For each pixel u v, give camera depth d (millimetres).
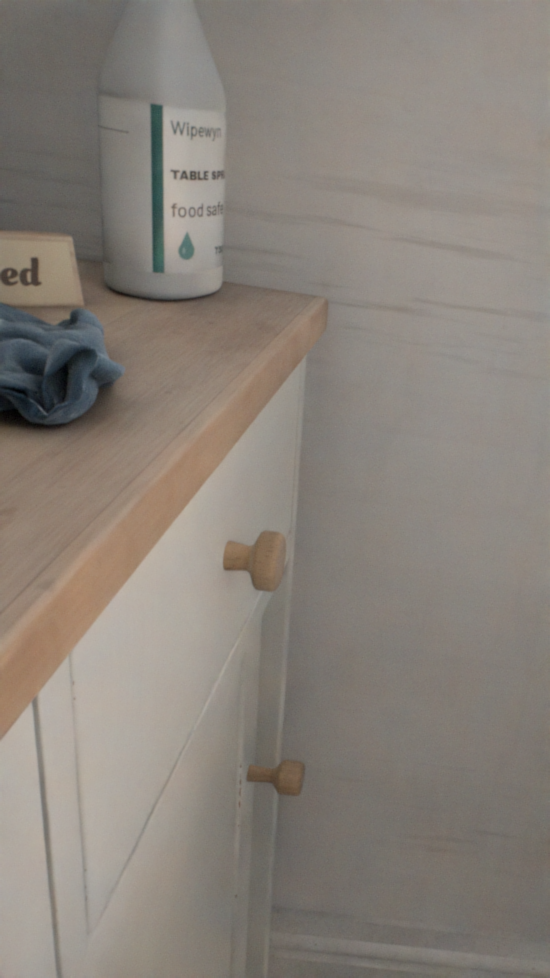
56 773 298
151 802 419
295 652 833
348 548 785
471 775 897
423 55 616
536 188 654
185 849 604
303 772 789
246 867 850
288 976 998
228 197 658
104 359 371
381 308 693
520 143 641
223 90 568
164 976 595
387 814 921
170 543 391
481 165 647
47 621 245
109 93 519
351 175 651
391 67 620
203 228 575
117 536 290
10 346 375
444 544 783
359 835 934
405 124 635
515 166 647
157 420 381
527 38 611
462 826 927
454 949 992
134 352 464
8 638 228
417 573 796
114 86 517
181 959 640
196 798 616
